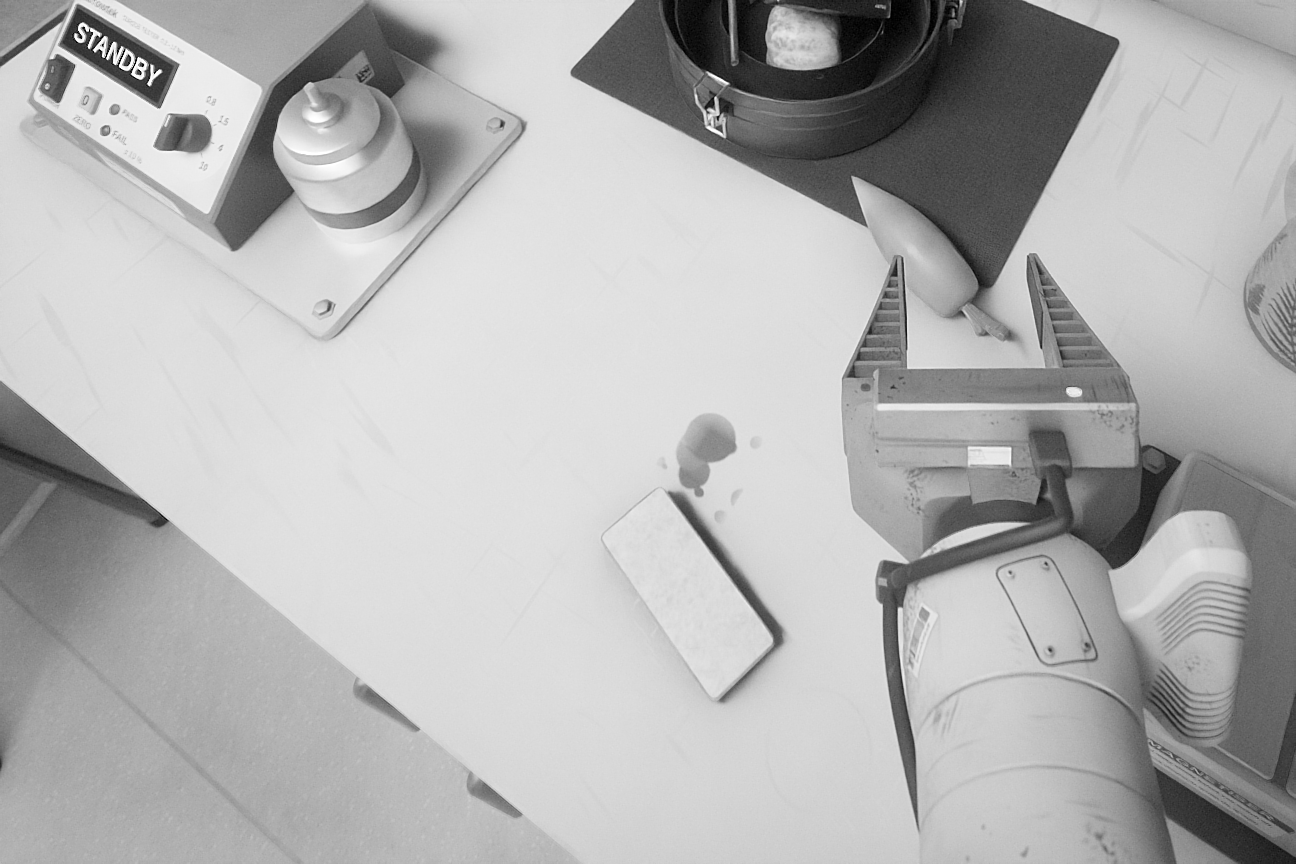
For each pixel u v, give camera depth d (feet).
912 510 1.345
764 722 1.903
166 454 2.224
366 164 2.329
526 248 2.516
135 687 4.582
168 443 2.239
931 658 1.127
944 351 2.336
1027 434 1.246
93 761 4.414
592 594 2.040
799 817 1.814
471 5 3.009
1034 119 2.715
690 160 2.664
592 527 2.117
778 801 1.829
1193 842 1.783
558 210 2.580
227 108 2.419
